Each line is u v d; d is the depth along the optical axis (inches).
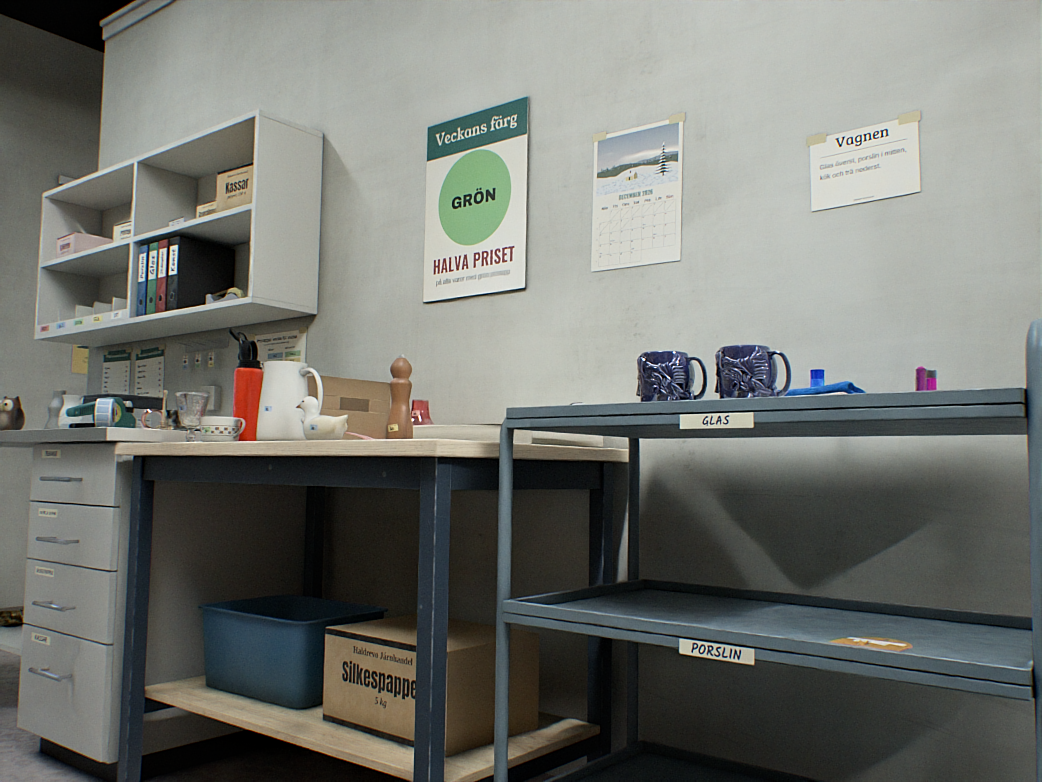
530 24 93.16
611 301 84.56
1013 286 63.64
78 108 192.93
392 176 104.59
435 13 102.05
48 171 187.58
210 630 88.89
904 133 68.93
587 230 86.85
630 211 83.84
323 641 83.15
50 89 188.50
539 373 89.24
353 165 109.05
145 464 88.10
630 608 65.56
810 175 73.42
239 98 125.18
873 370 69.22
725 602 69.46
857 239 70.69
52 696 95.00
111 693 89.04
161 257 117.76
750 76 77.35
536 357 89.62
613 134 85.63
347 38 111.46
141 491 88.01
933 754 64.72
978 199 65.45
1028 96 63.89
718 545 76.14
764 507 73.86
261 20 123.20
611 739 81.26
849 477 69.78
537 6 92.74
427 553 63.44
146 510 88.34
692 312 79.21
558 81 90.34
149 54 141.52
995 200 64.75
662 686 78.47
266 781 92.28
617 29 86.32
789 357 73.44
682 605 67.49
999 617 60.21
